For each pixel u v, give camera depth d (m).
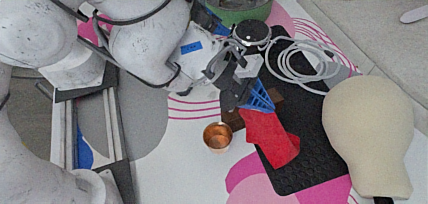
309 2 0.969
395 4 0.865
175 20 0.304
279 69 0.706
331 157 0.554
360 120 0.436
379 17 0.838
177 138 0.611
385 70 0.729
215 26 0.602
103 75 0.696
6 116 0.347
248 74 0.374
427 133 0.689
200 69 0.400
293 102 0.641
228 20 0.780
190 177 0.555
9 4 0.184
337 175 0.531
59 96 0.666
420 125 0.696
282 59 0.719
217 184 0.542
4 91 0.340
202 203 0.522
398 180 0.405
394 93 0.435
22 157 0.294
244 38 0.699
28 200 0.302
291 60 0.722
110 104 0.653
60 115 0.679
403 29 0.796
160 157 0.586
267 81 0.685
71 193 0.370
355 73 0.685
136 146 0.607
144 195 0.540
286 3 0.879
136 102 0.681
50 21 0.201
